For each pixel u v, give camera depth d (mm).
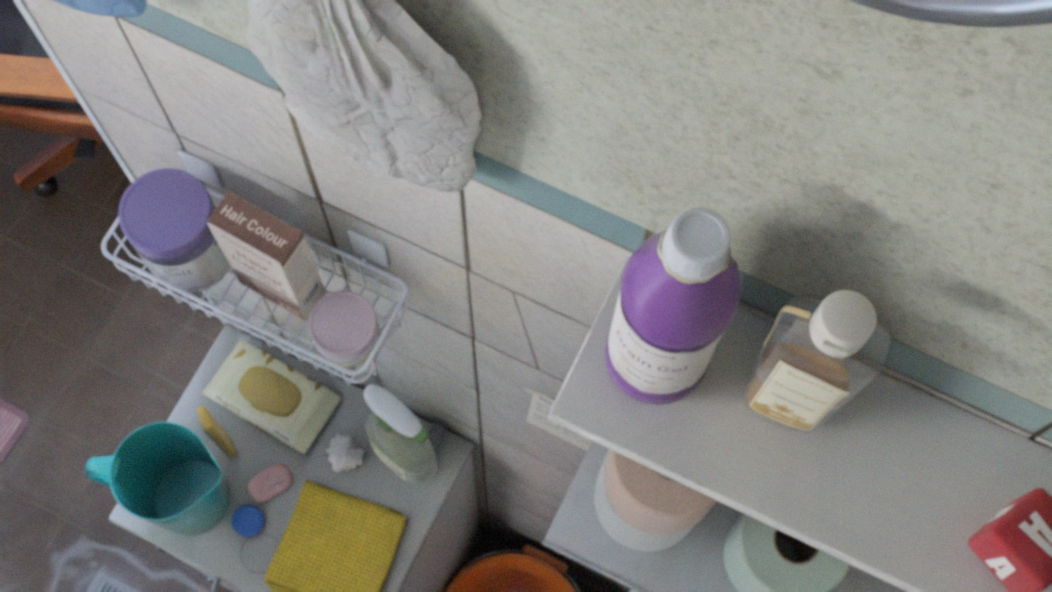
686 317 773
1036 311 767
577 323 1172
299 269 1210
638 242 948
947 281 785
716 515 1281
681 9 661
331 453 1790
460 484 1929
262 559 1766
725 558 1255
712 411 935
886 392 942
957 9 513
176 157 1294
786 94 686
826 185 751
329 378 1855
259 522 1763
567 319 1174
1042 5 489
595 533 1274
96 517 2583
